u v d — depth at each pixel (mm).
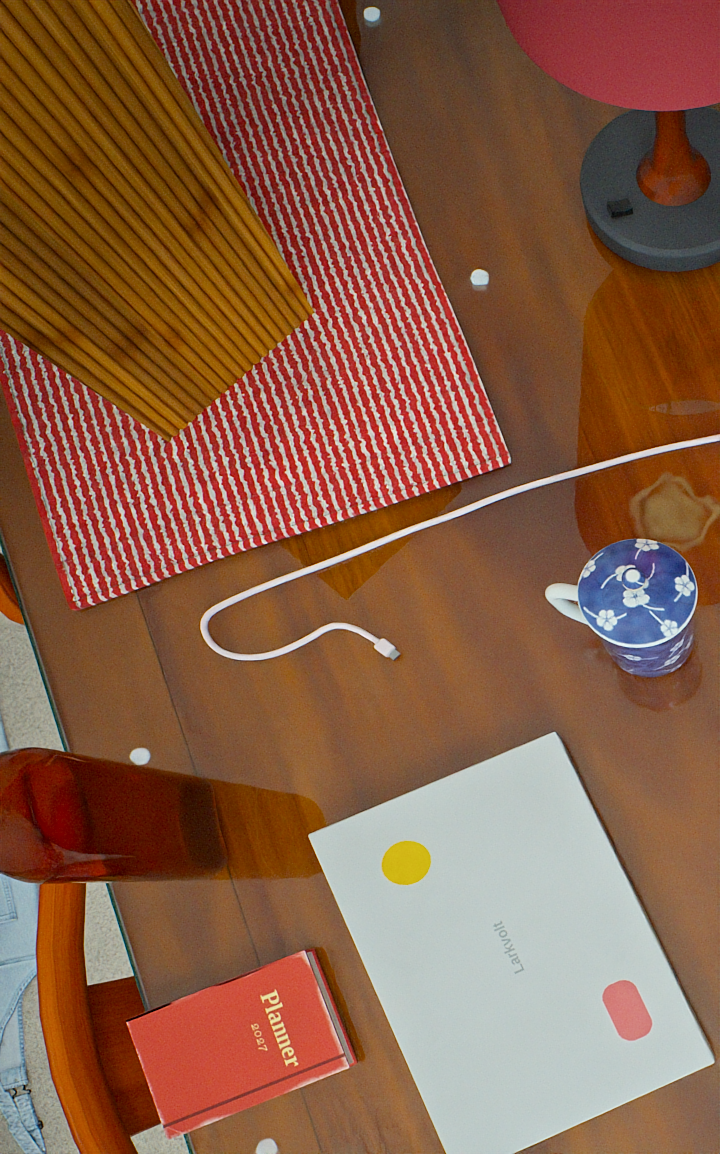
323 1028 578
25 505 650
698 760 627
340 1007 600
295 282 629
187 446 648
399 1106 591
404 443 649
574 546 650
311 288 667
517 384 668
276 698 631
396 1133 588
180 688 631
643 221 657
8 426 659
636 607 511
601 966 580
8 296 485
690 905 612
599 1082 569
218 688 632
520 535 651
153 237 524
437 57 709
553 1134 565
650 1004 577
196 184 520
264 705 630
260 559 646
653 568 514
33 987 1397
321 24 701
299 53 697
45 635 636
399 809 594
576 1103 567
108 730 626
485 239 686
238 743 626
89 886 1421
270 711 630
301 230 674
